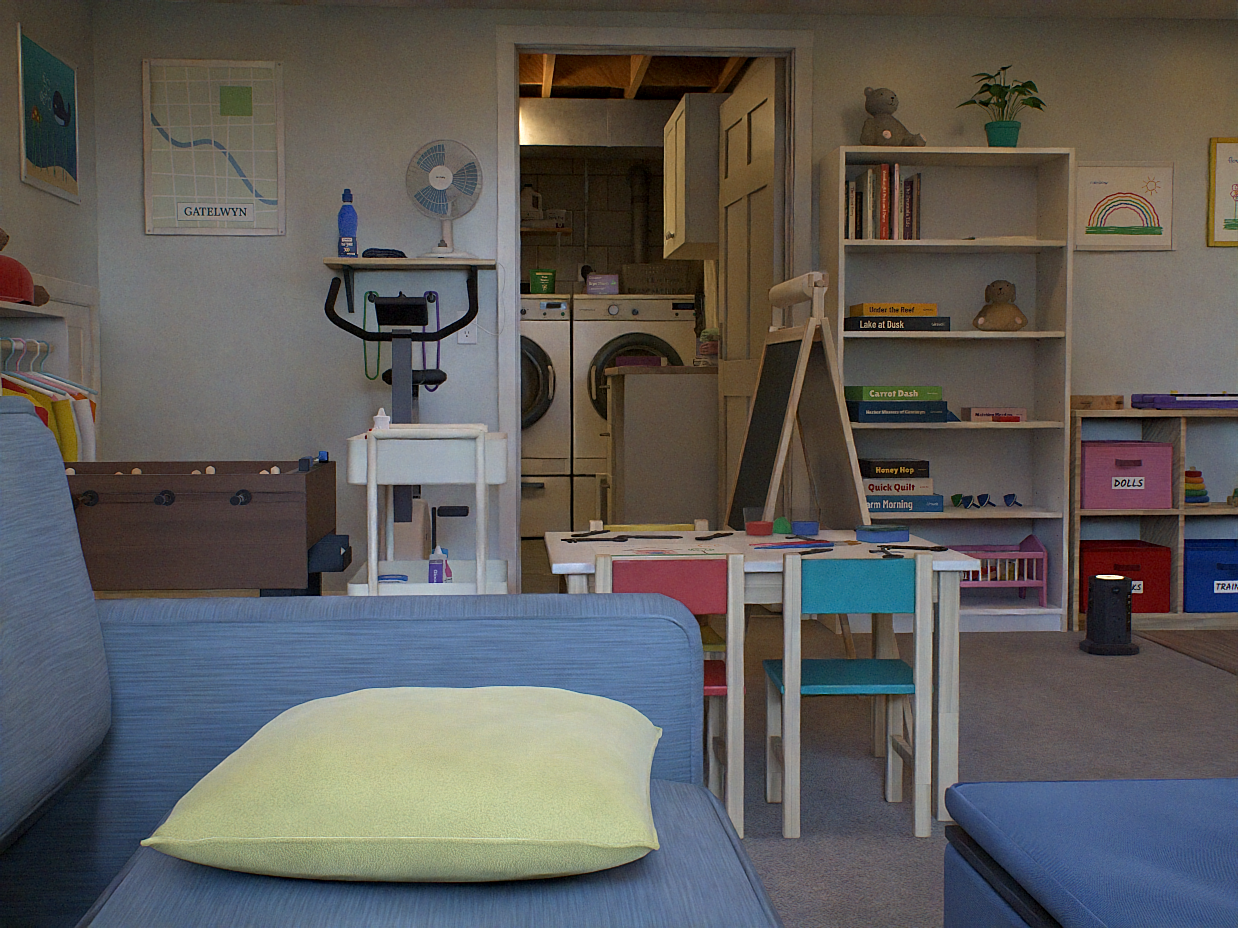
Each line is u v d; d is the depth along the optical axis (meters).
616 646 1.597
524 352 8.095
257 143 5.208
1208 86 5.439
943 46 5.364
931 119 5.374
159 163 5.188
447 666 1.581
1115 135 5.424
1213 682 4.292
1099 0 5.155
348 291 5.164
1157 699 4.058
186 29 5.179
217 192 5.206
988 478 5.418
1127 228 5.429
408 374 4.518
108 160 5.182
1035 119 5.400
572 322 8.199
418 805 1.154
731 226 6.232
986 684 4.253
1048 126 5.405
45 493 1.405
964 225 5.367
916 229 5.149
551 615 1.601
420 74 5.241
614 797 1.159
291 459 5.274
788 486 5.447
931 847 2.761
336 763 1.180
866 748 3.505
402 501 4.512
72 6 4.919
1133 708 3.945
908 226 5.190
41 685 1.293
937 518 5.412
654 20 5.289
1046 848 1.386
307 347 5.259
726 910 1.172
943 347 5.383
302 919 1.142
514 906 1.176
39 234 4.553
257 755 1.205
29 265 4.456
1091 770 3.313
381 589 2.876
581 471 8.178
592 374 8.062
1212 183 5.438
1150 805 1.509
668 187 7.183
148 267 5.208
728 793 2.803
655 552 2.987
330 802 1.155
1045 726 3.735
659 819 1.384
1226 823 1.455
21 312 3.755
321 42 5.212
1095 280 5.444
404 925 1.133
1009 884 1.447
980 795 1.570
